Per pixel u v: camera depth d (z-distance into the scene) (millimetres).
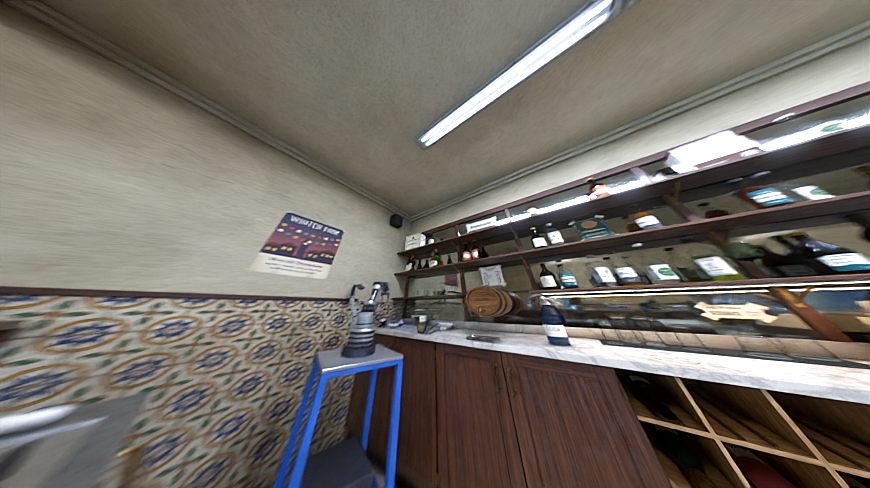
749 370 475
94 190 757
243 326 957
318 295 1305
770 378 423
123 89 920
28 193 653
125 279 741
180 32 876
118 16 828
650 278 925
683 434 647
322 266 1402
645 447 487
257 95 1138
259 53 949
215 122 1183
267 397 934
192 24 852
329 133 1388
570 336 1004
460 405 803
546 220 1335
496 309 1010
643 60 980
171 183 935
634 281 877
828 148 730
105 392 636
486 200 1928
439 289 1753
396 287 1959
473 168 1743
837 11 819
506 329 1219
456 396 830
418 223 2554
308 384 839
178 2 790
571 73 1034
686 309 813
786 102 920
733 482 450
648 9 812
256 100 1165
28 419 251
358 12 818
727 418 515
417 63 990
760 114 958
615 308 953
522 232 1487
